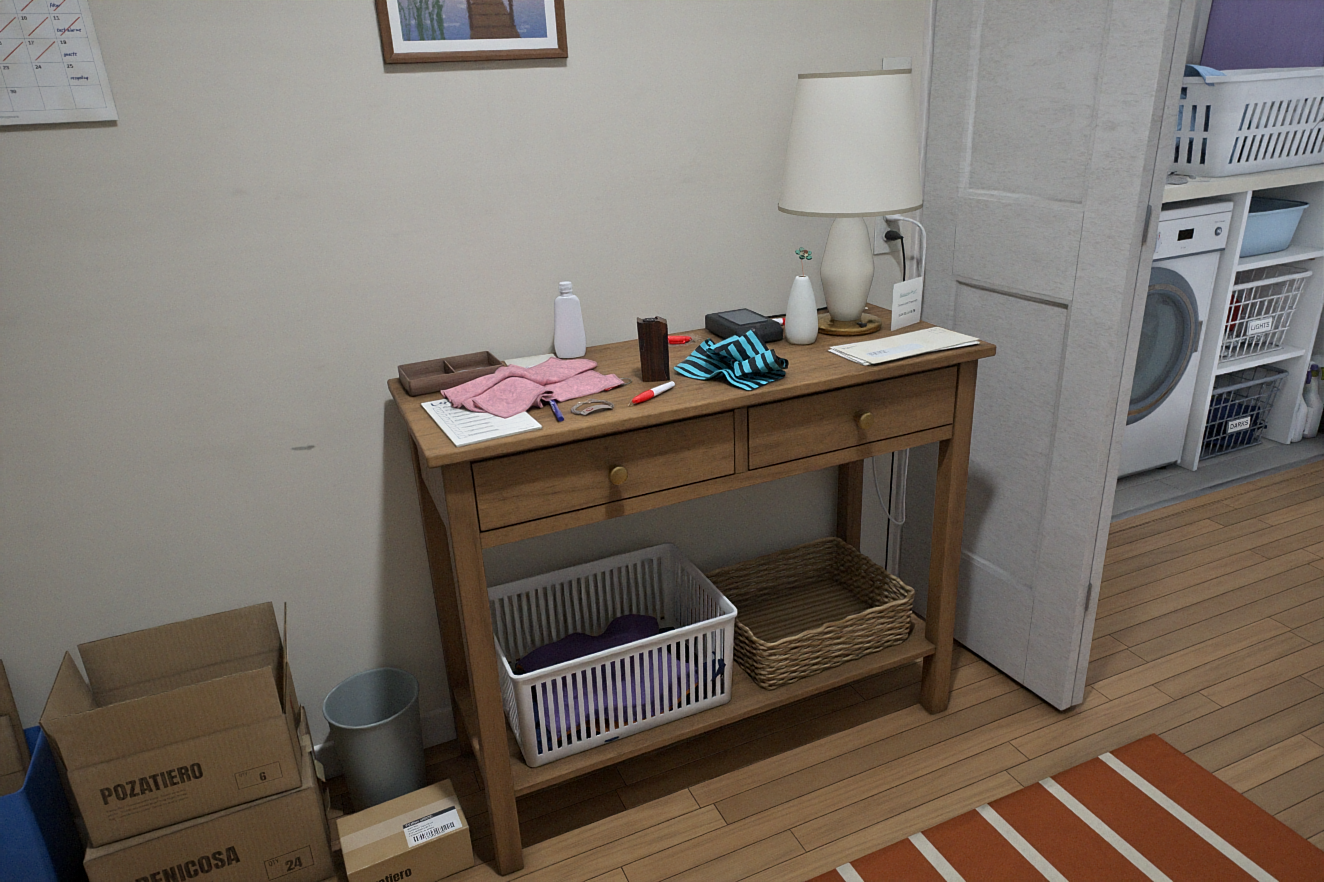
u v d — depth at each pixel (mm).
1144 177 1453
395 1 1385
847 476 1993
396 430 1611
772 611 1943
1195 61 3305
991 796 1661
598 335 1711
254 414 1504
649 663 1680
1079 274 1588
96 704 1505
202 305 1419
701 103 1644
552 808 1679
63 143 1282
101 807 1365
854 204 1519
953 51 1733
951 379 1593
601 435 1346
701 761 1775
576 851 1583
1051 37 1552
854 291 1656
